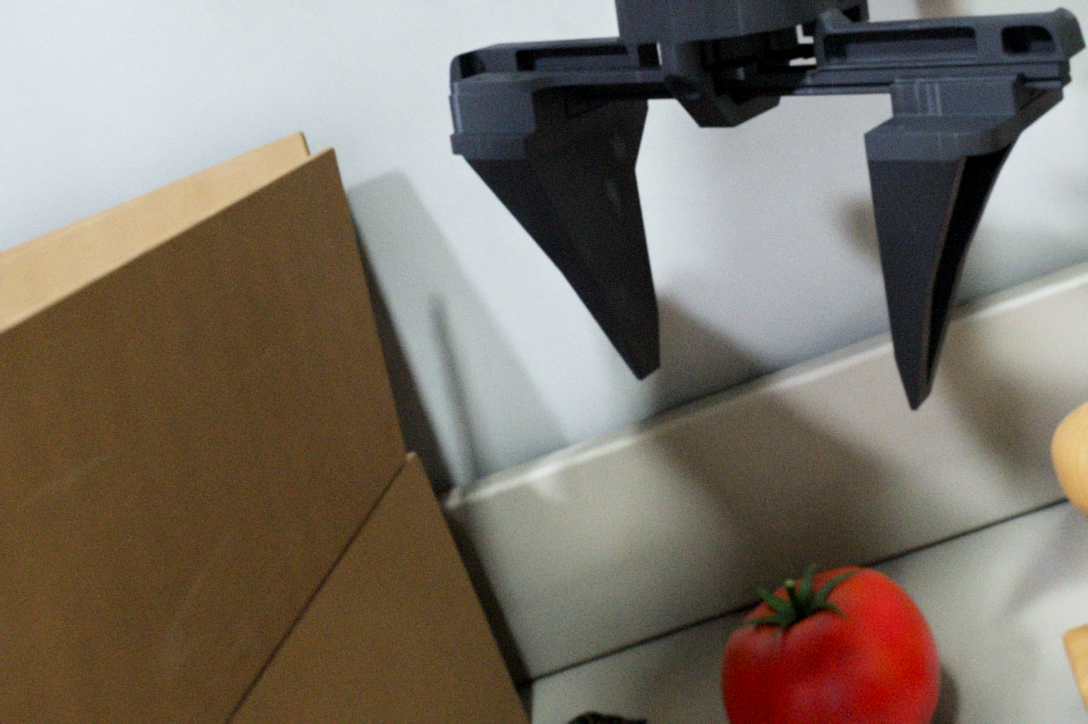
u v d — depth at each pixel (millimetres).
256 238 366
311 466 371
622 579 473
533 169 355
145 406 298
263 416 350
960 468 457
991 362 453
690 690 435
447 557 440
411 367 497
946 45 320
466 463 497
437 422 497
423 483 444
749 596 469
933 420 457
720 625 467
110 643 269
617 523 472
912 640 352
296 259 388
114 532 277
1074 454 333
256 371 351
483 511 477
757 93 344
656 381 487
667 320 484
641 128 399
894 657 345
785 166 475
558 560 475
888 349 457
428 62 486
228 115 496
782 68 344
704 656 452
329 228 416
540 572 477
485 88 367
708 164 478
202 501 313
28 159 506
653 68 350
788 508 465
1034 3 461
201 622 302
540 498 474
